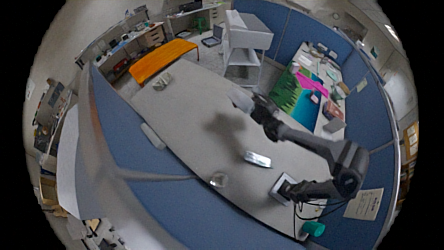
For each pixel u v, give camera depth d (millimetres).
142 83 1402
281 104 676
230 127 614
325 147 182
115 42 1351
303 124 615
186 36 2606
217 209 317
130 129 324
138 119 614
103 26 940
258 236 255
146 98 714
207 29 2795
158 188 180
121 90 1788
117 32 1321
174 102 689
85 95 151
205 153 556
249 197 463
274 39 1516
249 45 1057
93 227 576
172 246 71
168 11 1889
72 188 232
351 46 652
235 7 1381
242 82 1743
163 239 73
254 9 1251
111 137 166
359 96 510
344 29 2371
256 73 1844
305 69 860
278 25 1265
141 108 678
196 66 837
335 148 161
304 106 673
